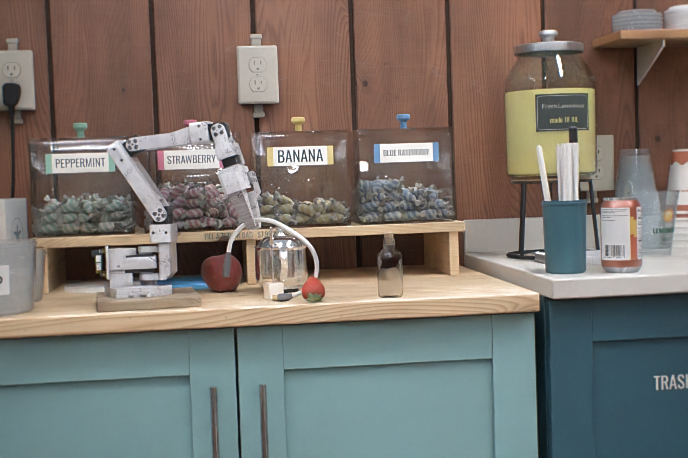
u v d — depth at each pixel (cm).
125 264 170.4
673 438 178.1
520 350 173.3
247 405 168.4
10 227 195.1
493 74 229.3
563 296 171.2
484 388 173.7
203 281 199.9
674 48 233.8
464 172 229.5
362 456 171.8
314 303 166.6
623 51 232.4
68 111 219.0
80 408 166.1
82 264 220.8
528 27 229.7
